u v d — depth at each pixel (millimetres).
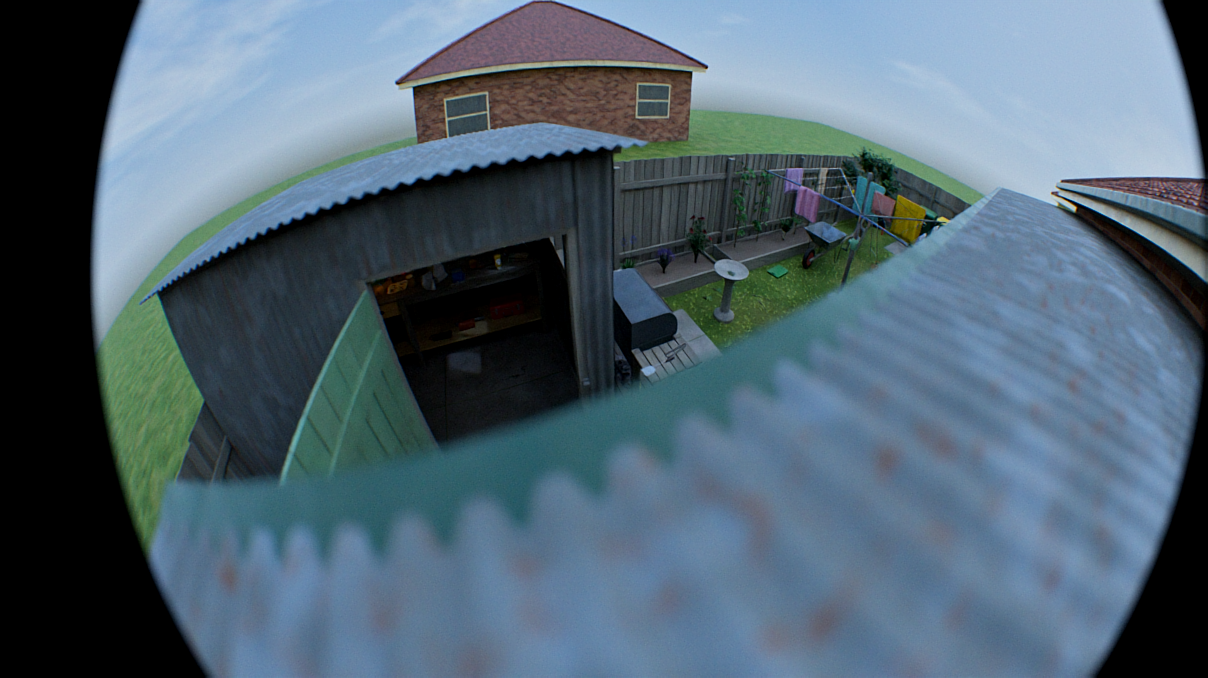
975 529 145
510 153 1273
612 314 1940
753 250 5924
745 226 5702
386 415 1118
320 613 93
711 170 5314
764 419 323
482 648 129
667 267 5251
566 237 1640
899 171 7632
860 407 329
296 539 128
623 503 256
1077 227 1262
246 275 708
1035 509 116
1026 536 99
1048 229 1077
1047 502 107
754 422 327
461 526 217
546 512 240
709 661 137
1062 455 127
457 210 1263
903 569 153
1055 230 1069
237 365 723
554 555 207
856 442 280
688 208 5381
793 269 5784
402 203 1122
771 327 467
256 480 895
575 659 140
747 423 330
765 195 6211
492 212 1353
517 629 148
